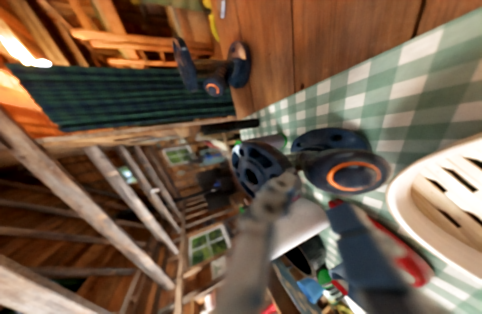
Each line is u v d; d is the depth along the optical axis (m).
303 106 0.266
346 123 0.209
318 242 0.375
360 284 0.052
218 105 1.263
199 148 4.288
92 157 1.428
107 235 1.208
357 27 0.159
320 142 0.241
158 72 1.007
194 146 4.202
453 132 0.129
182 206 3.962
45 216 2.241
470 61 0.110
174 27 1.792
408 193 0.160
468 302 0.165
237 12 0.333
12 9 1.271
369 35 0.153
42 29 1.373
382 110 0.167
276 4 0.236
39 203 2.394
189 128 1.284
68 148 1.297
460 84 0.117
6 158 1.284
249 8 0.293
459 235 0.141
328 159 0.118
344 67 0.185
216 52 1.880
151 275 1.549
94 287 1.737
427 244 0.138
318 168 0.123
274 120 0.363
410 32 0.129
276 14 0.243
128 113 1.010
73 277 1.737
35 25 1.349
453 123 0.127
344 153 0.113
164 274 1.624
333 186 0.124
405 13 0.128
